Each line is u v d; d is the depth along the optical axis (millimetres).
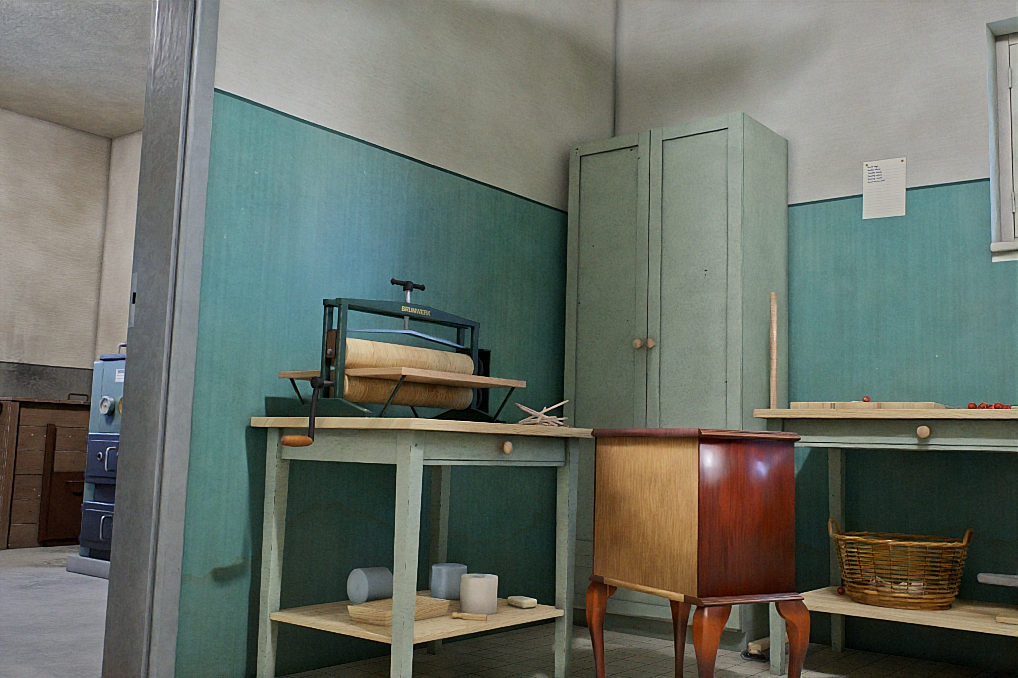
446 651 3200
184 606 2565
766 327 3571
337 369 2559
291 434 2684
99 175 6919
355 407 2499
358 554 3041
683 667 3069
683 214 3605
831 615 3413
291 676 2795
